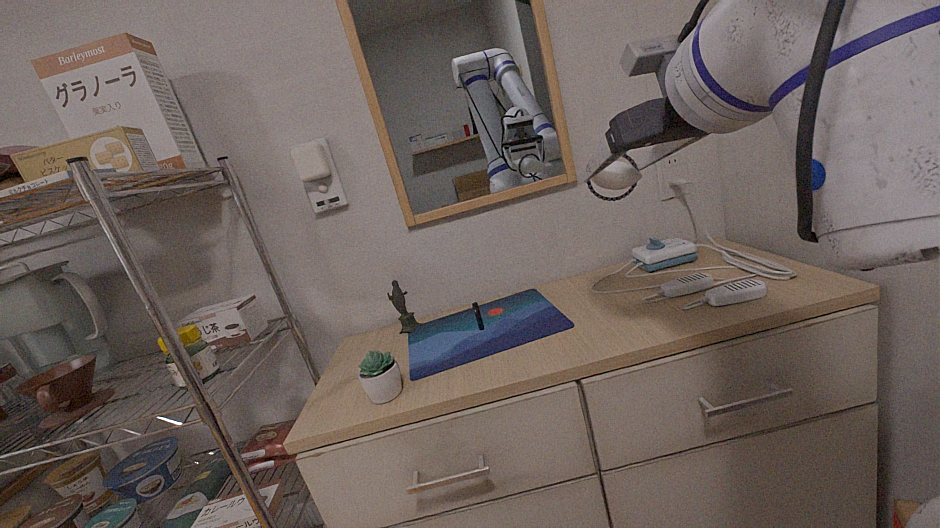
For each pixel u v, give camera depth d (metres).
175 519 0.738
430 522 0.636
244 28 0.774
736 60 0.283
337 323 0.944
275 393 0.986
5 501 0.858
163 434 1.003
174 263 0.890
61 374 0.681
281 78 0.800
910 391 0.596
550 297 0.842
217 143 0.827
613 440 0.610
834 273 0.634
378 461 0.601
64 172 0.501
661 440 0.614
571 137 0.855
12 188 0.509
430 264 0.916
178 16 0.764
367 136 0.837
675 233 0.922
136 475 0.821
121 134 0.598
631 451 0.617
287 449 0.599
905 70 0.201
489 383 0.600
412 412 0.592
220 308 0.790
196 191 0.815
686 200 0.903
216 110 0.811
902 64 0.202
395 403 0.617
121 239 0.510
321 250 0.896
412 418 0.594
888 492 0.682
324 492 0.612
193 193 0.852
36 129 0.805
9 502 0.864
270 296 0.920
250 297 0.839
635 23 0.802
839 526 0.676
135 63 0.668
